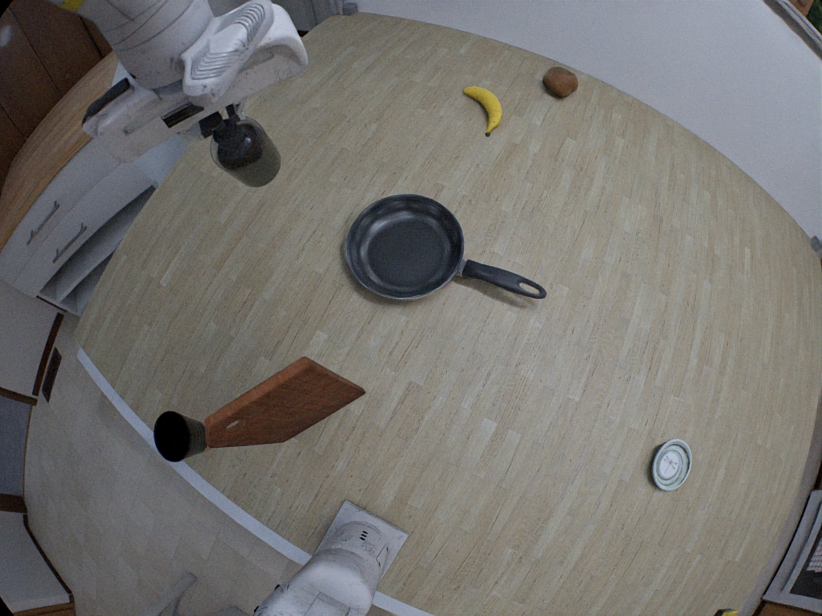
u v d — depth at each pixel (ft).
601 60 2.489
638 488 1.709
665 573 1.495
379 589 1.604
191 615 3.224
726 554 1.445
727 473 1.661
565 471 1.776
